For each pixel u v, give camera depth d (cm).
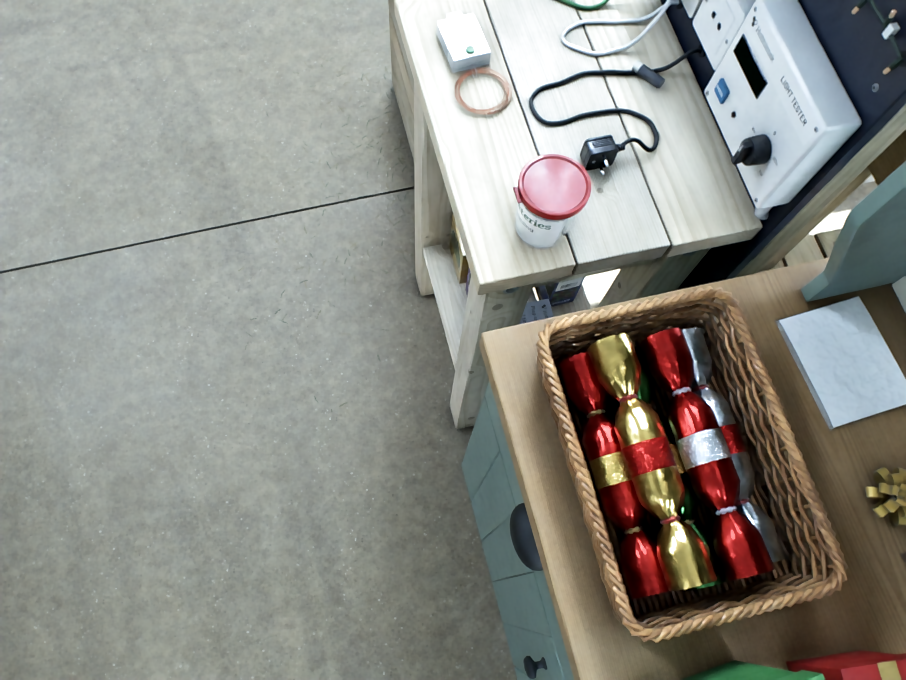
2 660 148.7
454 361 144.0
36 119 192.2
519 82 92.6
